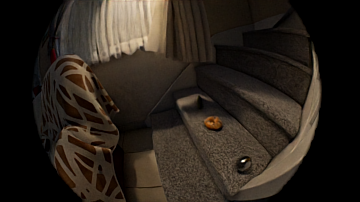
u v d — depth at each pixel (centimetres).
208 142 34.4
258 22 63.2
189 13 44.9
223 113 48.8
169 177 33.7
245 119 35.8
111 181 20.6
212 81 59.9
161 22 48.6
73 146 13.4
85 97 29.1
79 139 18.5
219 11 61.1
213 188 23.7
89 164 15.9
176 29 45.1
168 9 38.3
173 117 78.5
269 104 21.7
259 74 40.5
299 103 12.7
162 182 30.9
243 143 28.7
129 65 64.7
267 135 21.6
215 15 62.8
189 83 83.9
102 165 22.6
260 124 26.4
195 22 48.8
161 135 62.1
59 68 16.8
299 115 9.1
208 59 60.7
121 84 68.8
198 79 80.1
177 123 71.6
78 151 14.4
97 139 29.0
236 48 51.1
